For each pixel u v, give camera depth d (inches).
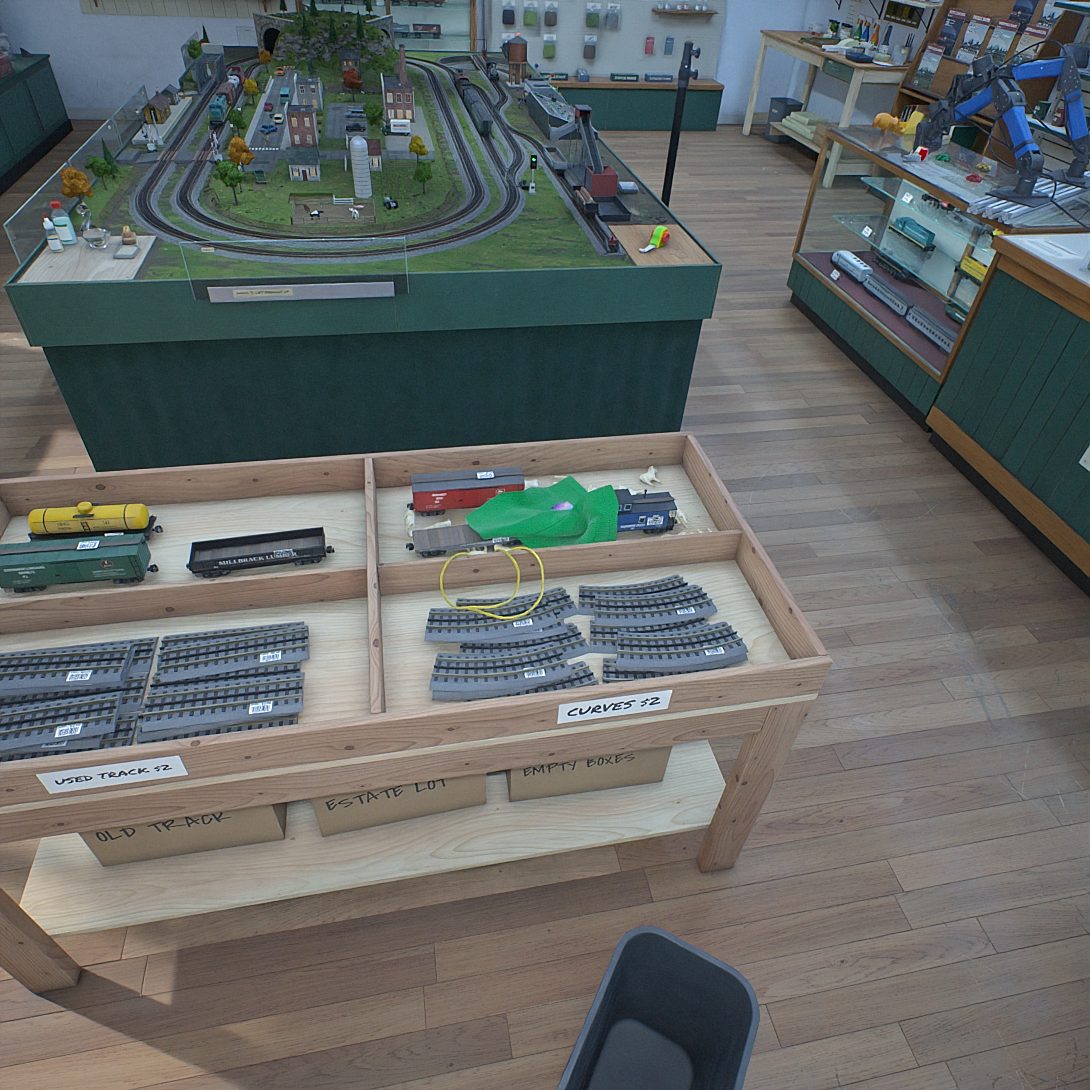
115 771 44.41
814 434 132.95
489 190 129.05
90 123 267.34
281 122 153.05
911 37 232.57
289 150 124.07
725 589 61.69
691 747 74.62
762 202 234.61
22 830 46.55
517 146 150.64
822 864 73.32
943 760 83.02
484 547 63.42
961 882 72.62
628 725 51.96
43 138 236.39
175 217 111.87
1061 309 102.40
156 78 267.45
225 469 65.21
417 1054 59.87
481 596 59.75
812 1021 62.96
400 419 114.62
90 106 269.18
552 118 154.62
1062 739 85.93
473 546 62.74
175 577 59.73
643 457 73.37
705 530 67.34
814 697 54.25
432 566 58.15
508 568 59.89
